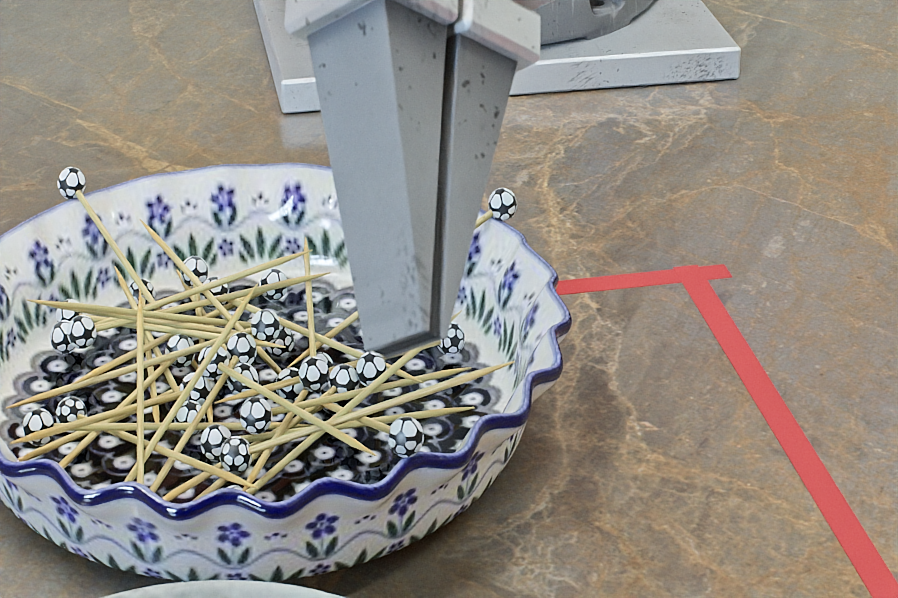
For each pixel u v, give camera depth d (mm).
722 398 835
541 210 988
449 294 448
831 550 740
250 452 745
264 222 902
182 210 896
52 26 1210
